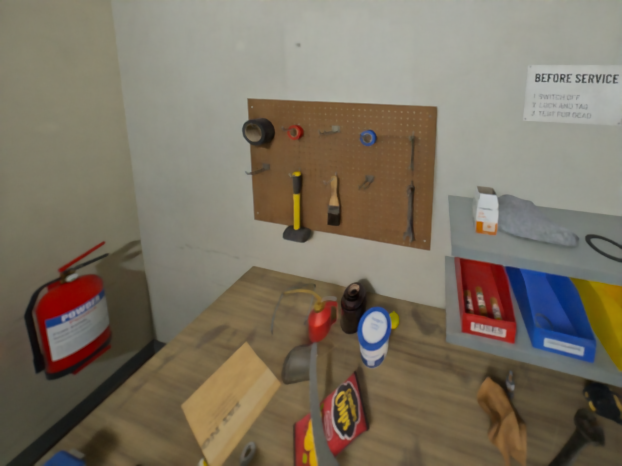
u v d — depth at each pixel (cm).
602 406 51.3
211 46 84.9
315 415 47.2
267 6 78.0
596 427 49.3
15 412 75.9
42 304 74.9
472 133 68.2
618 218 60.8
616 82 58.7
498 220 55.0
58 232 82.8
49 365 76.8
